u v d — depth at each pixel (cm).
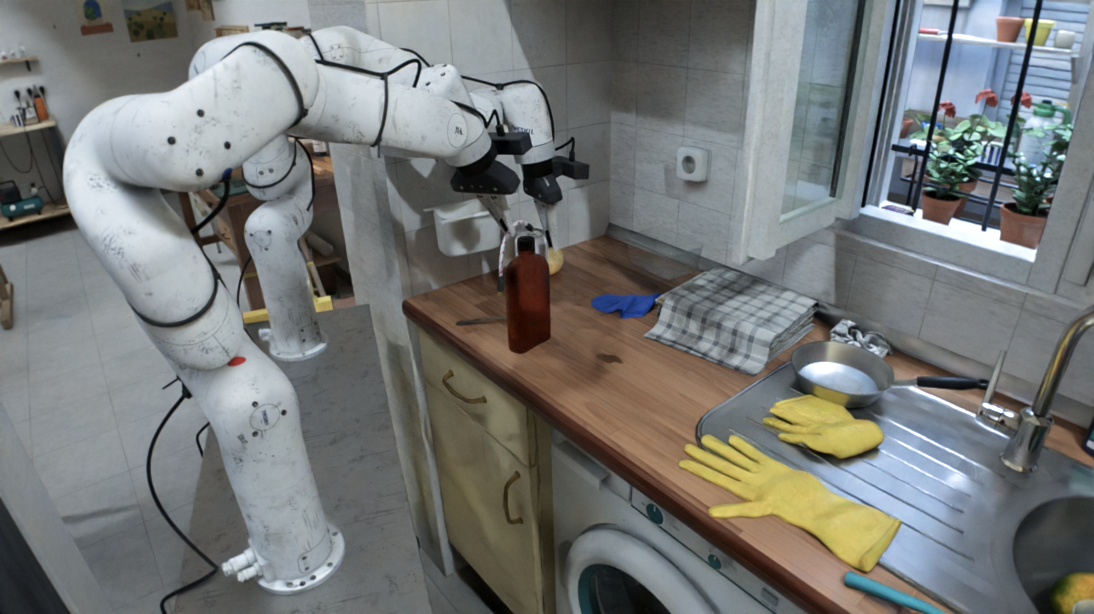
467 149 91.0
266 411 67.3
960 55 284.1
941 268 107.0
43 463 223.4
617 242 167.1
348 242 155.7
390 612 76.0
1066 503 80.8
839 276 123.4
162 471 221.1
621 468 92.1
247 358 69.6
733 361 113.1
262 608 76.1
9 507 100.6
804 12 82.3
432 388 148.0
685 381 109.0
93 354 295.8
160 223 56.5
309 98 59.7
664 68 141.0
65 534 131.5
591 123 155.4
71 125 477.2
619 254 159.8
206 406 67.3
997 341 103.0
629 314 130.6
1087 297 90.1
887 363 104.8
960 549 73.9
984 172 247.9
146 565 182.7
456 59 126.6
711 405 102.7
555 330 125.8
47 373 280.4
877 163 119.6
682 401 103.9
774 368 112.0
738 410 100.9
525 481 124.8
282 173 114.5
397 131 73.4
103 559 183.9
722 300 123.6
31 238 452.4
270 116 56.2
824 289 126.9
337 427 109.1
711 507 81.9
